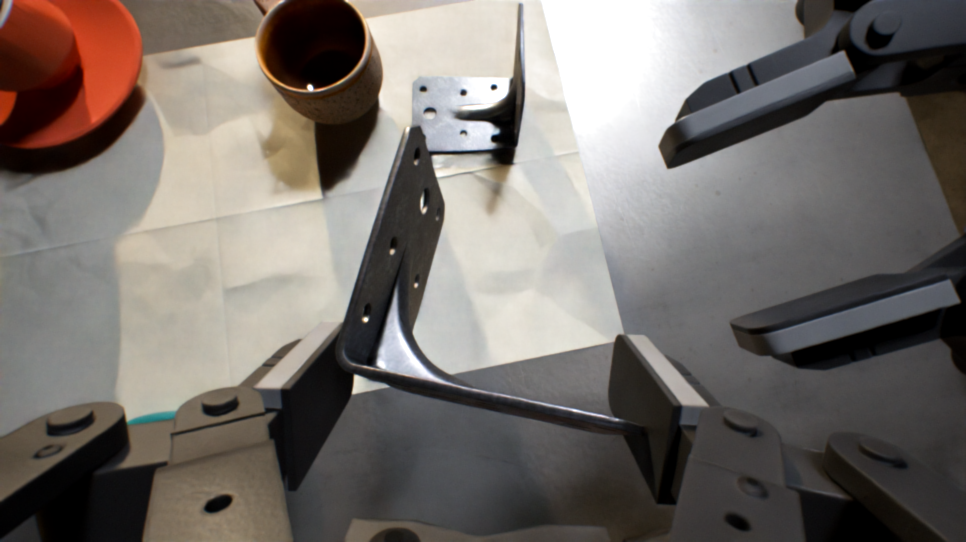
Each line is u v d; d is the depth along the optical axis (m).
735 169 0.285
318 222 0.277
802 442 0.256
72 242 0.274
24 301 0.267
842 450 0.067
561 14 0.305
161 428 0.072
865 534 0.064
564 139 0.288
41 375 0.260
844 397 0.260
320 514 0.247
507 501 0.249
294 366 0.086
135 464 0.063
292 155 0.285
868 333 0.094
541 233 0.277
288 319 0.266
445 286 0.270
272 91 0.293
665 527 0.238
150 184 0.281
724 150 0.287
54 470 0.056
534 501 0.249
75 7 0.289
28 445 0.059
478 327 0.266
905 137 0.290
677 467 0.080
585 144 0.288
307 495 0.249
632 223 0.278
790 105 0.095
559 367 0.262
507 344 0.264
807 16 0.108
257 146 0.286
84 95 0.280
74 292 0.268
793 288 0.272
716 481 0.052
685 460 0.078
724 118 0.097
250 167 0.283
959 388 0.262
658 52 0.300
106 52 0.285
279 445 0.079
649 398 0.091
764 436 0.070
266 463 0.051
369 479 0.251
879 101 0.294
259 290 0.269
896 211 0.281
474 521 0.247
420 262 0.146
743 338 0.105
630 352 0.104
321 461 0.252
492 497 0.250
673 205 0.281
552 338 0.265
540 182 0.283
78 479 0.059
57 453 0.058
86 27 0.288
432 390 0.095
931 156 1.198
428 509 0.248
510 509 0.248
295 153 0.285
